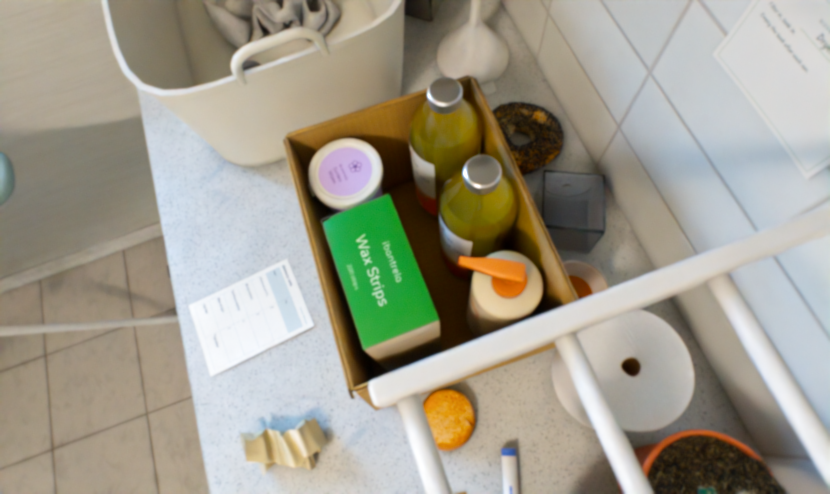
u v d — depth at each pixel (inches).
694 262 8.96
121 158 53.20
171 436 58.25
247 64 29.24
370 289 16.99
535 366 24.02
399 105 21.32
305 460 22.83
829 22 12.59
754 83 15.41
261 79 21.97
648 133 21.72
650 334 20.45
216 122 23.90
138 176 56.74
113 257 67.12
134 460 57.60
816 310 16.19
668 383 19.73
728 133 17.22
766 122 15.50
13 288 66.50
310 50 21.45
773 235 9.02
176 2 33.82
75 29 38.78
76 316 64.48
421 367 8.69
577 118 27.65
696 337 23.68
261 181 28.83
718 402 22.85
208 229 27.97
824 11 12.61
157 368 61.25
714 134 17.88
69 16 37.72
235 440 23.83
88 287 65.82
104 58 41.90
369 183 20.74
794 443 19.52
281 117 25.09
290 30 19.87
